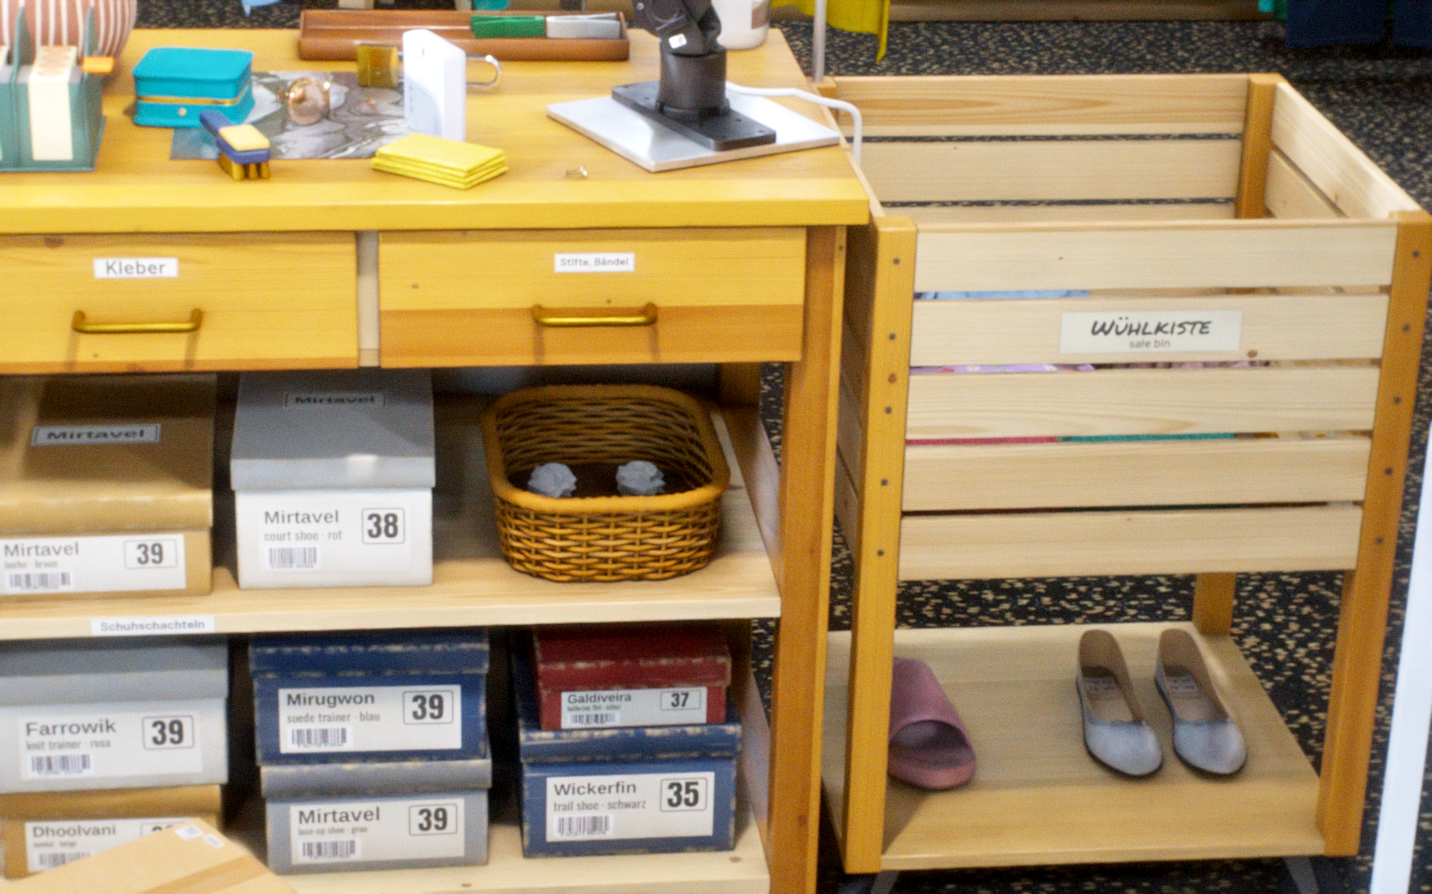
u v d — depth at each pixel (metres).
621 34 3.070
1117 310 2.728
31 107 2.589
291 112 2.744
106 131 2.730
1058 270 2.705
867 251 2.736
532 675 2.966
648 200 2.594
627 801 2.911
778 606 2.792
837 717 3.188
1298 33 5.801
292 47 3.015
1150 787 3.067
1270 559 2.847
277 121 2.771
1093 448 2.779
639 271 2.627
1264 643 3.640
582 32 3.066
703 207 2.602
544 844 2.918
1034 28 6.341
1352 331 2.765
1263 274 2.731
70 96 2.590
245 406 2.838
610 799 2.908
